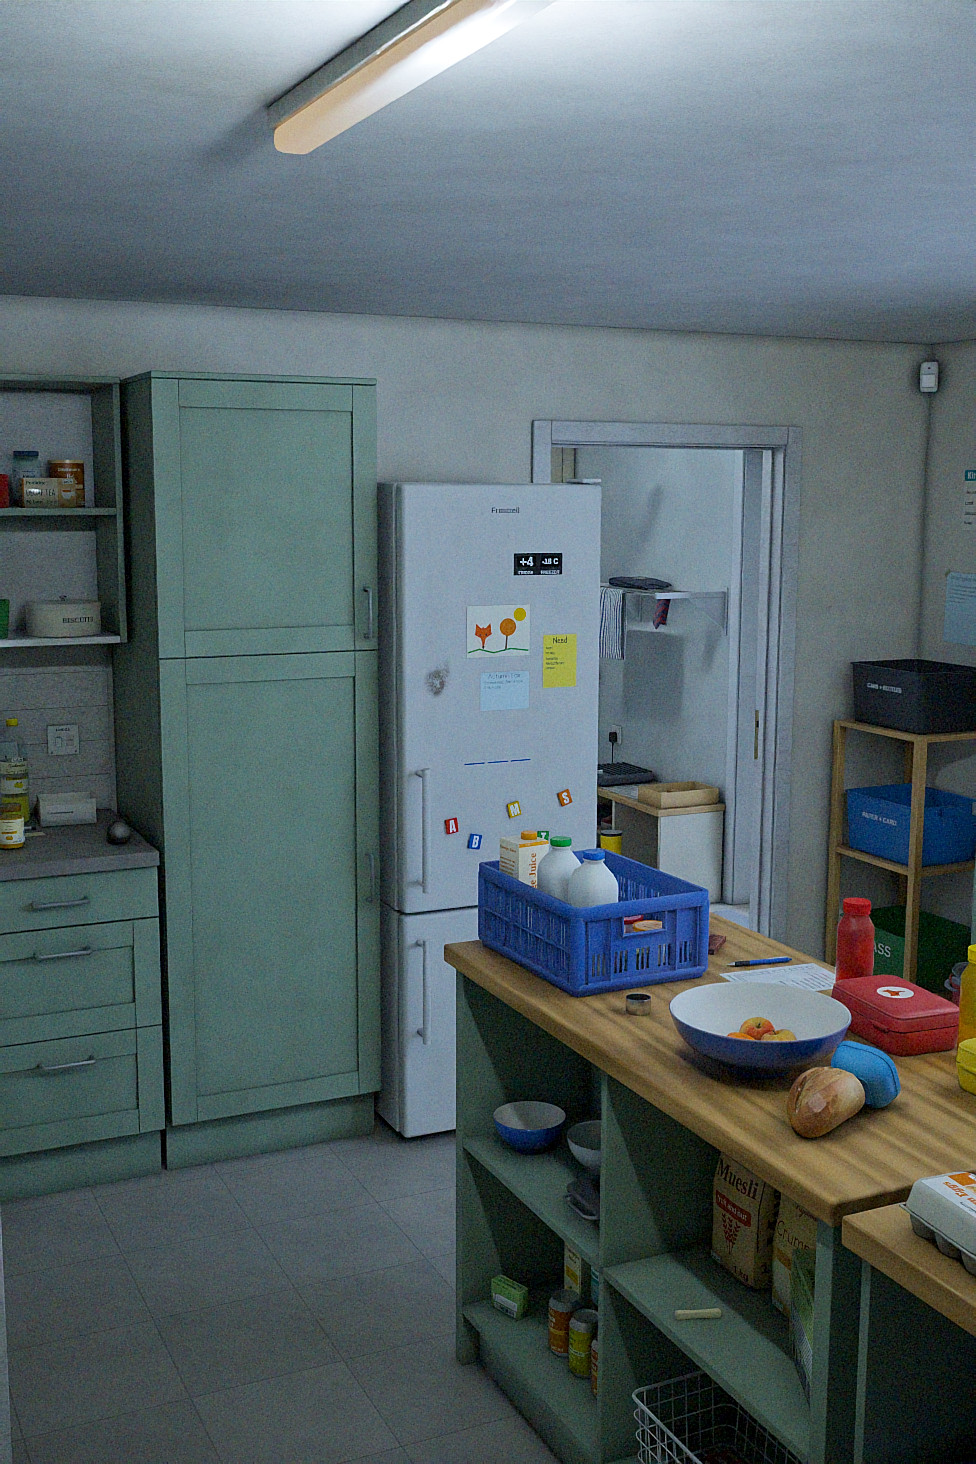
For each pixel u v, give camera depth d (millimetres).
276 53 1869
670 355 5095
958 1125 2268
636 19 1729
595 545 4303
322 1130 4378
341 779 4192
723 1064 2425
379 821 4251
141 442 3952
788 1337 2442
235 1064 4177
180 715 3973
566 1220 2831
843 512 5476
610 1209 2646
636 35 1790
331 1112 4382
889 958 5403
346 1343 3351
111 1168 4120
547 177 2603
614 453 7629
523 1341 3108
